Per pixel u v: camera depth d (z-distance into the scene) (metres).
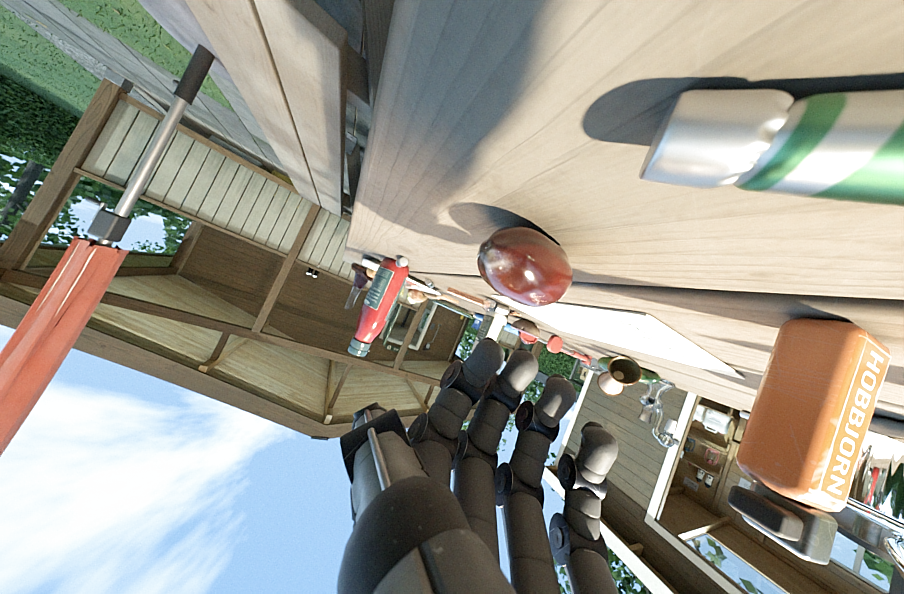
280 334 4.923
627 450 3.150
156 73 1.911
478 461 0.091
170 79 1.901
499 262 0.096
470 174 0.090
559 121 0.056
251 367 3.328
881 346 0.084
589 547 0.082
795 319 0.092
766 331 0.114
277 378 3.510
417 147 0.088
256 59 0.548
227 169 2.676
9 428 1.103
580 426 3.719
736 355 0.165
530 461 0.095
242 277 4.653
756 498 0.083
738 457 0.090
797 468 0.079
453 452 0.088
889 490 0.152
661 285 0.112
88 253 1.094
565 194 0.079
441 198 0.120
